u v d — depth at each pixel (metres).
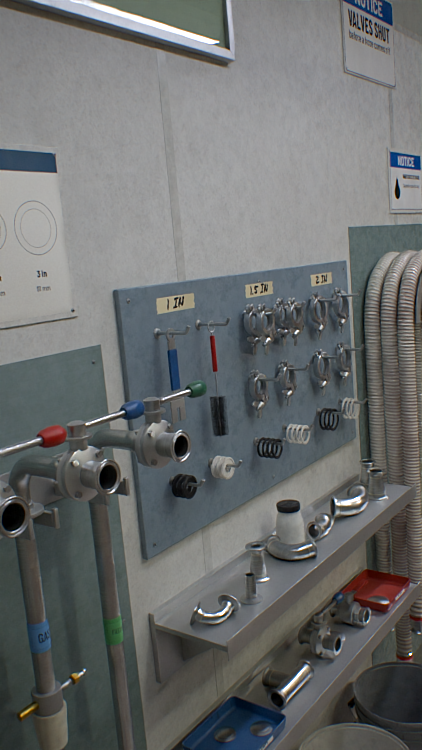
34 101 1.203
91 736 1.350
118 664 1.267
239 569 1.687
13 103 1.169
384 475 2.307
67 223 1.269
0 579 1.172
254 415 1.753
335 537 1.822
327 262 2.048
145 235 1.436
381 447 2.289
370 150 2.284
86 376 1.314
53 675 1.144
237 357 1.687
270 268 1.820
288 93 1.867
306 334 1.952
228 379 1.660
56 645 1.274
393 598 2.063
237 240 1.698
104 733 1.378
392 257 2.318
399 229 2.490
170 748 1.527
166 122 1.477
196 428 1.567
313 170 1.987
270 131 1.802
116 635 1.258
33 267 1.206
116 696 1.278
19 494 1.081
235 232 1.690
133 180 1.403
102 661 1.368
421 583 2.297
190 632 1.422
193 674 1.606
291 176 1.891
